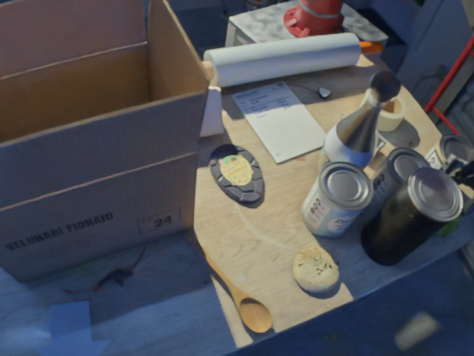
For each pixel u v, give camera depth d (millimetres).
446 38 1588
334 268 682
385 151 866
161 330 599
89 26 538
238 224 719
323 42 911
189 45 438
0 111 583
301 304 653
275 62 871
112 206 526
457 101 1578
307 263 679
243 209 737
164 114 399
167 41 507
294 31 1161
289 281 673
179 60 480
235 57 838
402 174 690
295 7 1240
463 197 829
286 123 863
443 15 1555
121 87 667
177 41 470
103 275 633
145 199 548
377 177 732
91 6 514
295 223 736
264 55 859
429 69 1752
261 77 888
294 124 864
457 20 1491
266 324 619
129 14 553
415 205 557
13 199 415
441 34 1607
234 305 638
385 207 652
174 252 673
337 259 707
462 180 660
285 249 704
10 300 583
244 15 1189
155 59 581
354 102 939
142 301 620
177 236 690
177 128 433
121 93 679
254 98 891
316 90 942
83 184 459
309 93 932
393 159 707
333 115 903
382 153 862
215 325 616
